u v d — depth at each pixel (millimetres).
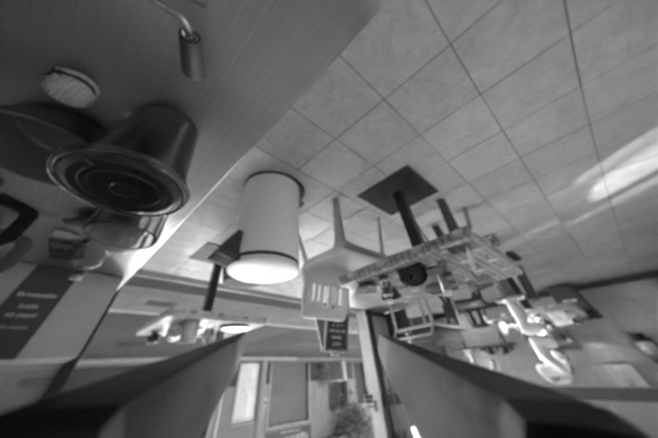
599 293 3874
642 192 1999
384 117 1276
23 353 503
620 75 1197
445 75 1120
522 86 1193
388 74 1099
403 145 1437
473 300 2878
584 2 958
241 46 243
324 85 1120
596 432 58
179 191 240
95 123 301
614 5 976
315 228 2119
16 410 54
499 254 1150
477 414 69
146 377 68
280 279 1311
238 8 221
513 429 60
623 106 1335
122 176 215
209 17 225
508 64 1104
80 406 55
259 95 284
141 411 60
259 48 246
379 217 2044
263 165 1492
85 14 221
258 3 219
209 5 218
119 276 663
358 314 4623
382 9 912
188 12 222
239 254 1143
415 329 2447
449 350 4885
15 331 509
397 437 3520
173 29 230
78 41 236
